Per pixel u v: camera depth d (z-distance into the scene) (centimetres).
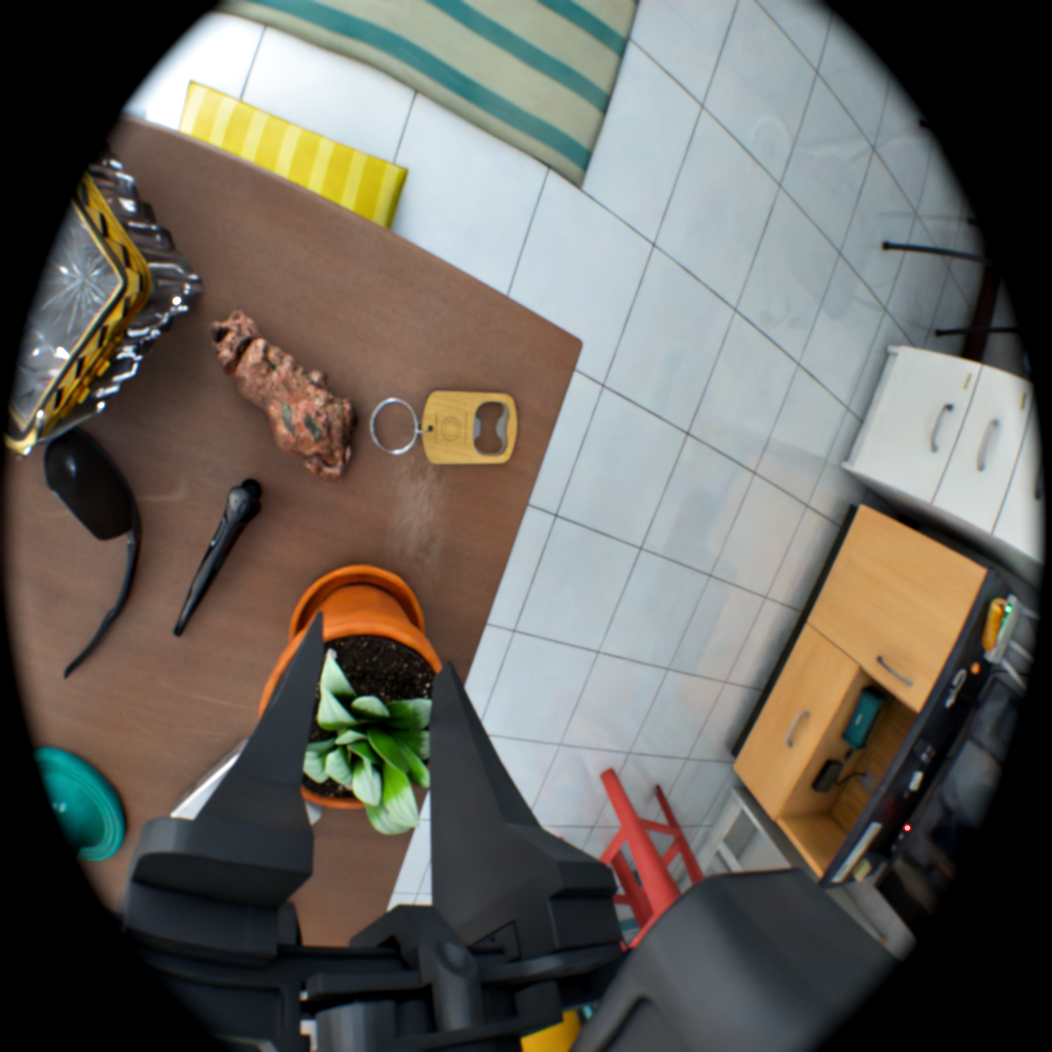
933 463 121.5
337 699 23.1
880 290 134.2
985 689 132.8
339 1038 6.6
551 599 129.4
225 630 30.4
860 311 134.0
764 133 106.5
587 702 146.3
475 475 32.8
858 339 137.1
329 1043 6.6
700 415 126.2
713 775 183.2
